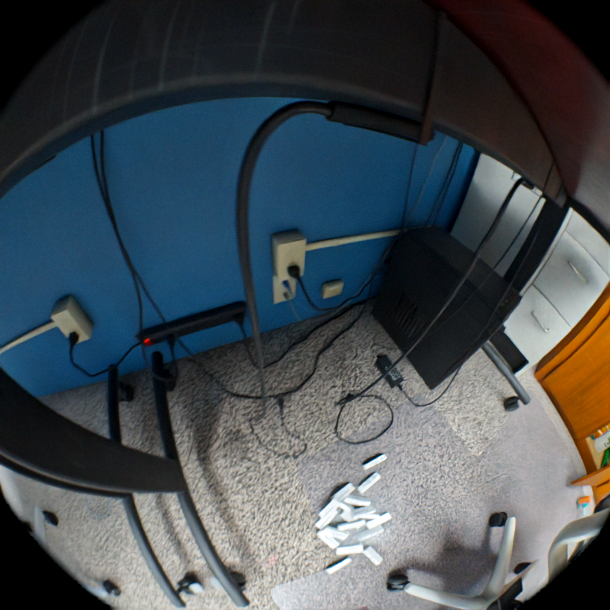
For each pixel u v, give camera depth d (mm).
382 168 526
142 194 316
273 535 346
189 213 397
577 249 347
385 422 595
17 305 211
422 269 590
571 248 369
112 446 185
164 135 265
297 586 229
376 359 751
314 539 346
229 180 392
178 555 234
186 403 572
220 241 479
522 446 478
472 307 466
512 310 424
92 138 177
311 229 576
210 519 348
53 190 181
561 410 522
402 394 662
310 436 557
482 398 642
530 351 585
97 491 175
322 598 197
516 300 432
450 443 536
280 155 401
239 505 395
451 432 562
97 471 125
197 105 256
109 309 422
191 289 525
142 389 568
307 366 714
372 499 431
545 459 404
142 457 246
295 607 167
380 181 556
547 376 613
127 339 510
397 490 446
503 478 410
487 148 67
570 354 507
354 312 895
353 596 199
